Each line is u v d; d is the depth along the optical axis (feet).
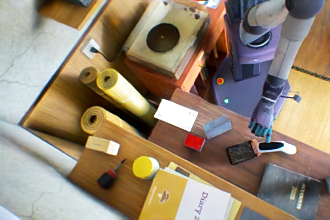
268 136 3.192
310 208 3.341
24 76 3.560
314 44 6.762
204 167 3.795
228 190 2.161
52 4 3.393
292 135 6.000
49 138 3.974
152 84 5.543
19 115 3.719
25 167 2.091
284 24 2.452
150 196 2.046
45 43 3.655
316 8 2.160
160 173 2.099
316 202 3.355
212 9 5.131
